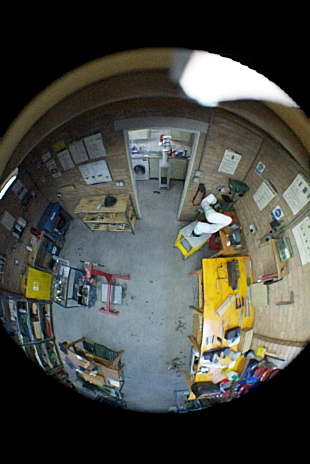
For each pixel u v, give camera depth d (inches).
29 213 45.17
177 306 65.65
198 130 33.57
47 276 55.27
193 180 61.00
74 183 59.41
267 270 34.01
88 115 16.91
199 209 86.78
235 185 48.31
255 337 19.32
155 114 27.77
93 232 94.20
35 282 38.26
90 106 6.76
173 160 109.01
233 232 52.97
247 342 19.43
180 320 59.64
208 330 31.64
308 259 10.86
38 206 56.17
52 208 66.05
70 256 79.53
